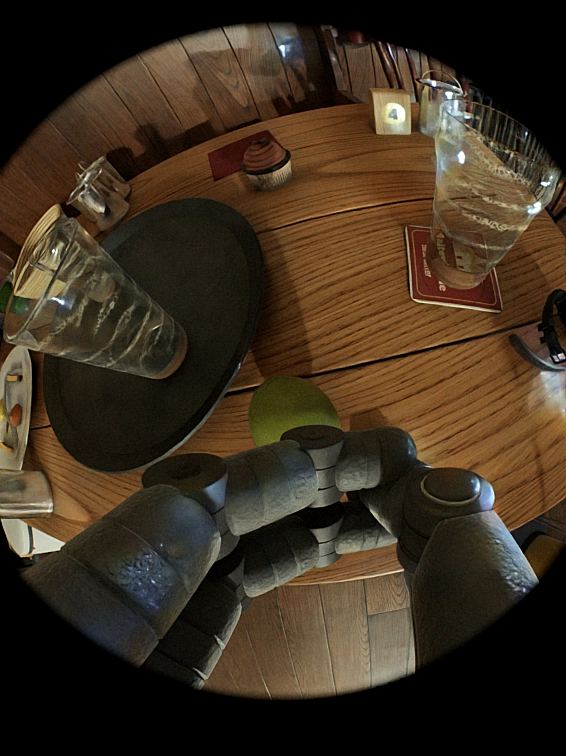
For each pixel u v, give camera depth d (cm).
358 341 21.2
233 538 5.9
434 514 5.1
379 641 57.4
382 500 7.3
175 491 5.0
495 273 19.4
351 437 7.9
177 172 38.2
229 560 6.1
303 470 6.9
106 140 61.2
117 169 75.6
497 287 19.0
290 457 7.0
